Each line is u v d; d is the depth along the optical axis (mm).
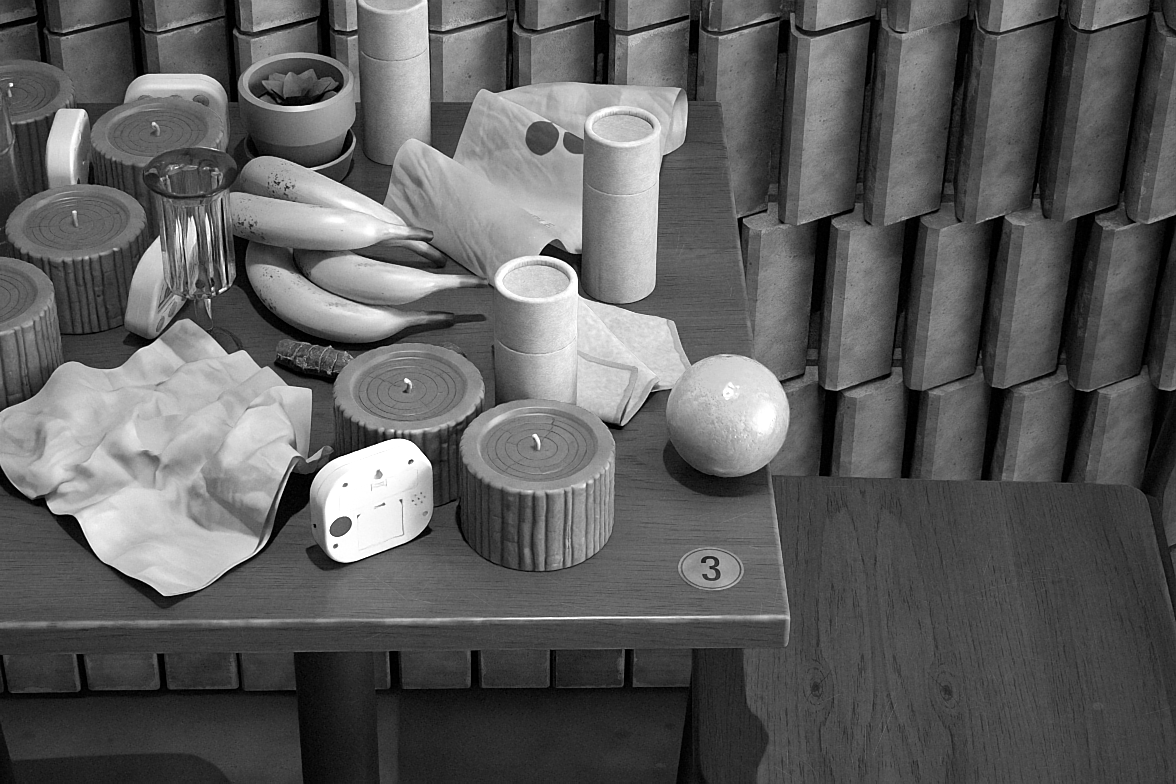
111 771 2466
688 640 1560
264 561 1585
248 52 2104
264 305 1799
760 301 2272
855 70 2158
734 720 1894
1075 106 2162
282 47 2116
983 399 2373
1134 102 2229
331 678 1937
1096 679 1934
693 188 1927
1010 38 2128
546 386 1623
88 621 1540
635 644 1560
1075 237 2311
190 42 2113
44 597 1556
